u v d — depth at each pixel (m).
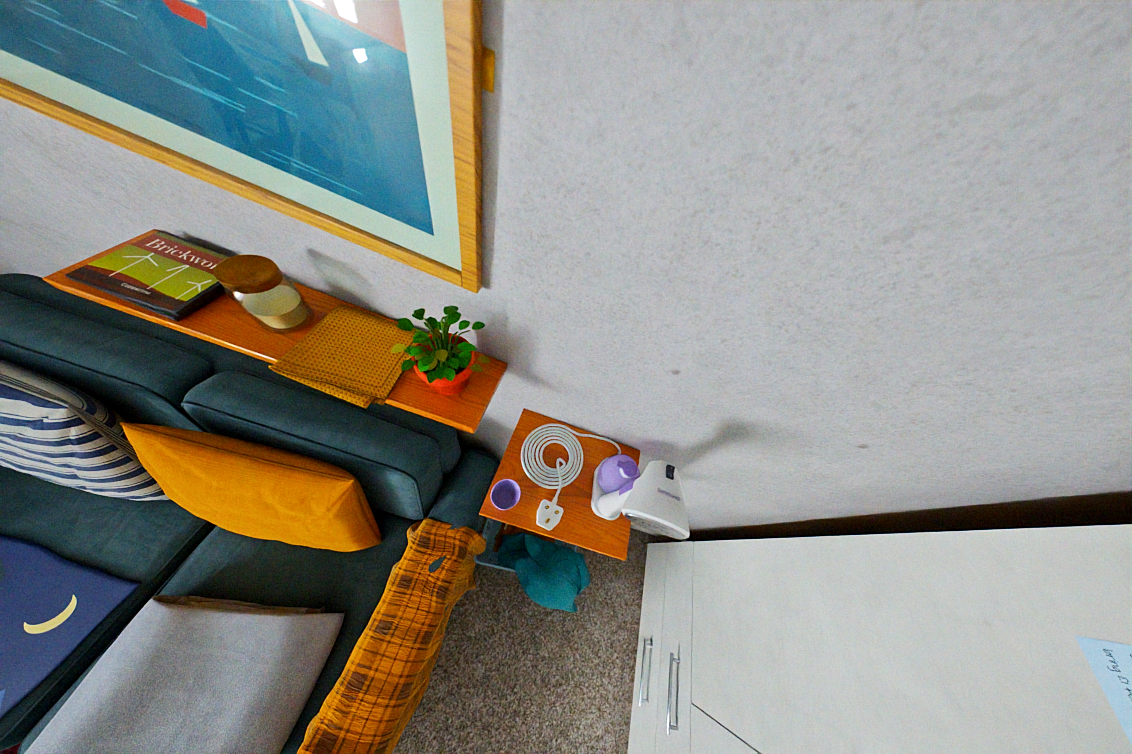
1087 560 0.389
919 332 0.308
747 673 0.760
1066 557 0.403
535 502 0.596
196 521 0.782
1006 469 0.452
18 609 0.631
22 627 0.622
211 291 0.440
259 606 0.719
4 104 0.359
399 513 0.847
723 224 0.271
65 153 0.400
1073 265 0.232
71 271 0.414
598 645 1.252
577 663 1.201
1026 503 0.512
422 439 0.703
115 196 0.446
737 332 0.366
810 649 0.647
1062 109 0.175
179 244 0.459
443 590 0.743
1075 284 0.242
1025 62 0.165
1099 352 0.280
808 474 0.621
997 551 0.459
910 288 0.276
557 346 0.478
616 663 1.238
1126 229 0.209
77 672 0.631
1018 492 0.492
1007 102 0.178
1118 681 0.344
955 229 0.232
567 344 0.467
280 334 0.455
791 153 0.220
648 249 0.308
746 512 0.923
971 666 0.443
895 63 0.176
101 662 0.595
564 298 0.391
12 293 0.621
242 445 0.598
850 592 0.617
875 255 0.261
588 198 0.281
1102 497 0.450
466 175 0.275
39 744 0.528
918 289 0.275
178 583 0.723
